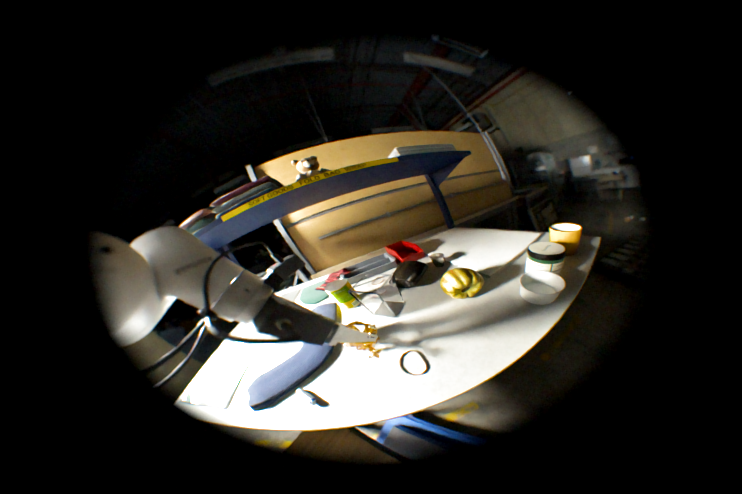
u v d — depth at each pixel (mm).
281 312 102
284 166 686
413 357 169
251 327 387
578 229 173
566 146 1611
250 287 110
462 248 493
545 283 176
